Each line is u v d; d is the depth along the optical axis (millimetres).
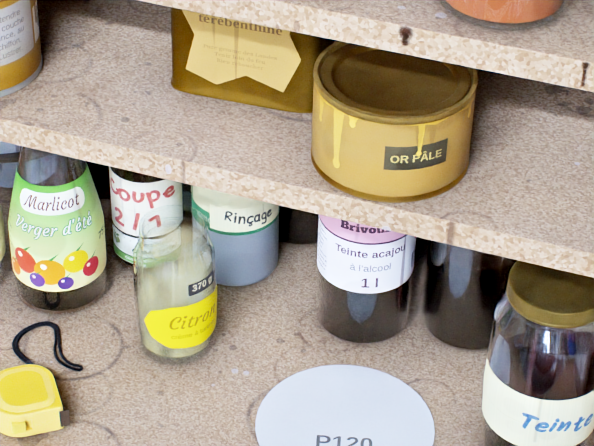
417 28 932
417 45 938
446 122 1017
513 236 1018
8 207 1567
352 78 1051
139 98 1133
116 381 1374
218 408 1351
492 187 1059
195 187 1434
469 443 1325
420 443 1322
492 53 924
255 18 966
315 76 1040
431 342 1425
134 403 1353
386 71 1059
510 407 1249
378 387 1374
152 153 1080
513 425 1258
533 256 1022
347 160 1034
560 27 937
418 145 1017
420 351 1415
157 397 1359
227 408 1351
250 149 1086
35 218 1381
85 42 1192
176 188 1450
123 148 1085
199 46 1114
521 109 1135
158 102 1130
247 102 1129
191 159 1075
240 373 1386
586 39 927
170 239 1391
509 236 1019
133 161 1089
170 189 1443
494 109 1134
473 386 1380
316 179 1061
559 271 1232
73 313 1443
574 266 1015
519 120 1123
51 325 1426
